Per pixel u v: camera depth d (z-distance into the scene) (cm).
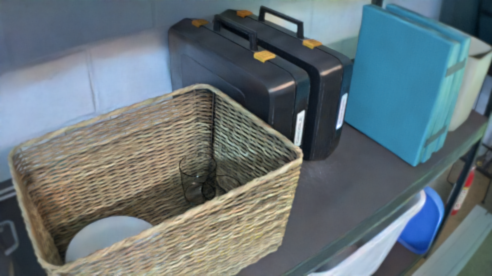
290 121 80.6
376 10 90.5
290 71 77.2
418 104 89.6
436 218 130.8
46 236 64.2
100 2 92.8
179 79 106.4
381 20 90.2
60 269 43.3
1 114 89.6
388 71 94.1
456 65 83.2
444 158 101.4
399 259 149.4
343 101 90.3
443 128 97.0
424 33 81.3
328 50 87.5
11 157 61.2
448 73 81.7
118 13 97.4
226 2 115.8
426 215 135.3
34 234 48.1
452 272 152.7
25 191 63.3
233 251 66.3
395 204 91.3
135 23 101.8
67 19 89.6
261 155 73.9
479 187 201.4
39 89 93.8
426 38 81.4
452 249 162.9
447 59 78.7
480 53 108.5
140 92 113.7
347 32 157.2
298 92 77.7
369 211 85.3
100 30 96.7
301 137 87.5
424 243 144.4
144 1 100.1
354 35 161.1
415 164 96.5
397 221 114.2
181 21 102.0
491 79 202.9
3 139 93.1
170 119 82.3
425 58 83.5
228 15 106.8
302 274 77.2
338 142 98.1
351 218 83.6
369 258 123.4
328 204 87.3
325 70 82.0
